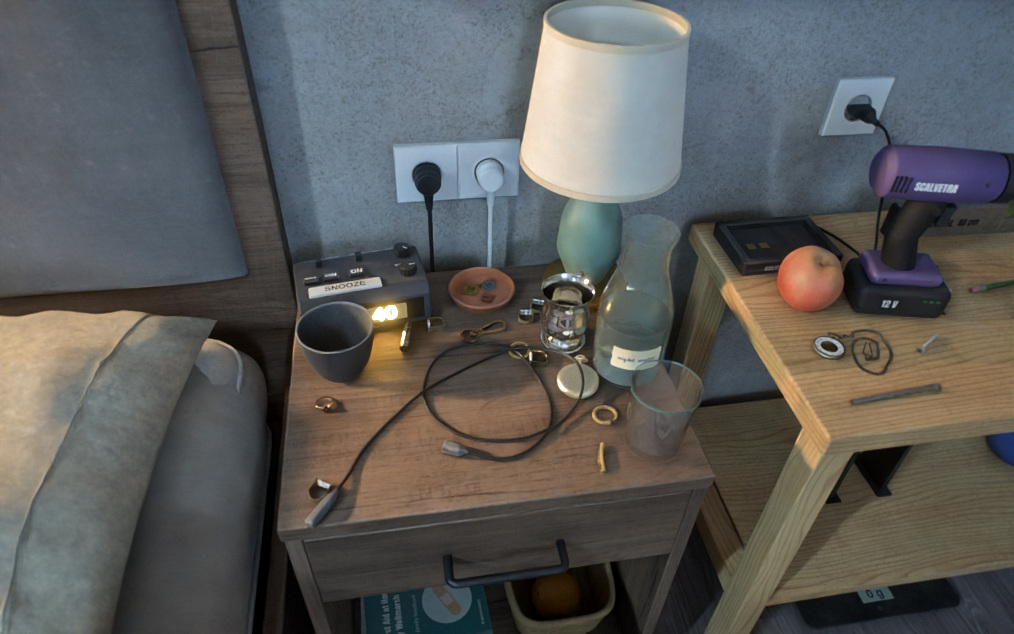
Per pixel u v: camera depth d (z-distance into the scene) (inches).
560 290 34.90
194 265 35.42
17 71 27.85
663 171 31.09
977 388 31.82
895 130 40.58
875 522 45.37
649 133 29.50
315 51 32.17
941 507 46.42
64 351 28.45
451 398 32.42
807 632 47.66
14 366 27.27
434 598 43.61
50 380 26.85
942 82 38.99
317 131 34.71
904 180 30.65
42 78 28.15
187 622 25.36
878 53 37.12
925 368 32.71
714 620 44.89
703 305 43.15
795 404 31.71
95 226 32.71
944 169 30.37
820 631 47.74
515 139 36.76
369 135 35.32
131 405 27.90
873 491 47.22
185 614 25.52
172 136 30.80
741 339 50.29
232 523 29.31
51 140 29.79
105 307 37.30
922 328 34.90
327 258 39.74
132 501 25.60
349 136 35.18
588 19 32.38
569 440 30.78
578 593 43.38
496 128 36.26
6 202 31.21
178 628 25.06
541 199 39.59
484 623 42.51
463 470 29.38
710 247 39.63
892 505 46.41
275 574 33.83
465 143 36.23
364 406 31.86
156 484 29.13
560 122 29.74
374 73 33.31
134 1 27.24
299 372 33.33
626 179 30.38
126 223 32.91
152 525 27.70
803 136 39.77
